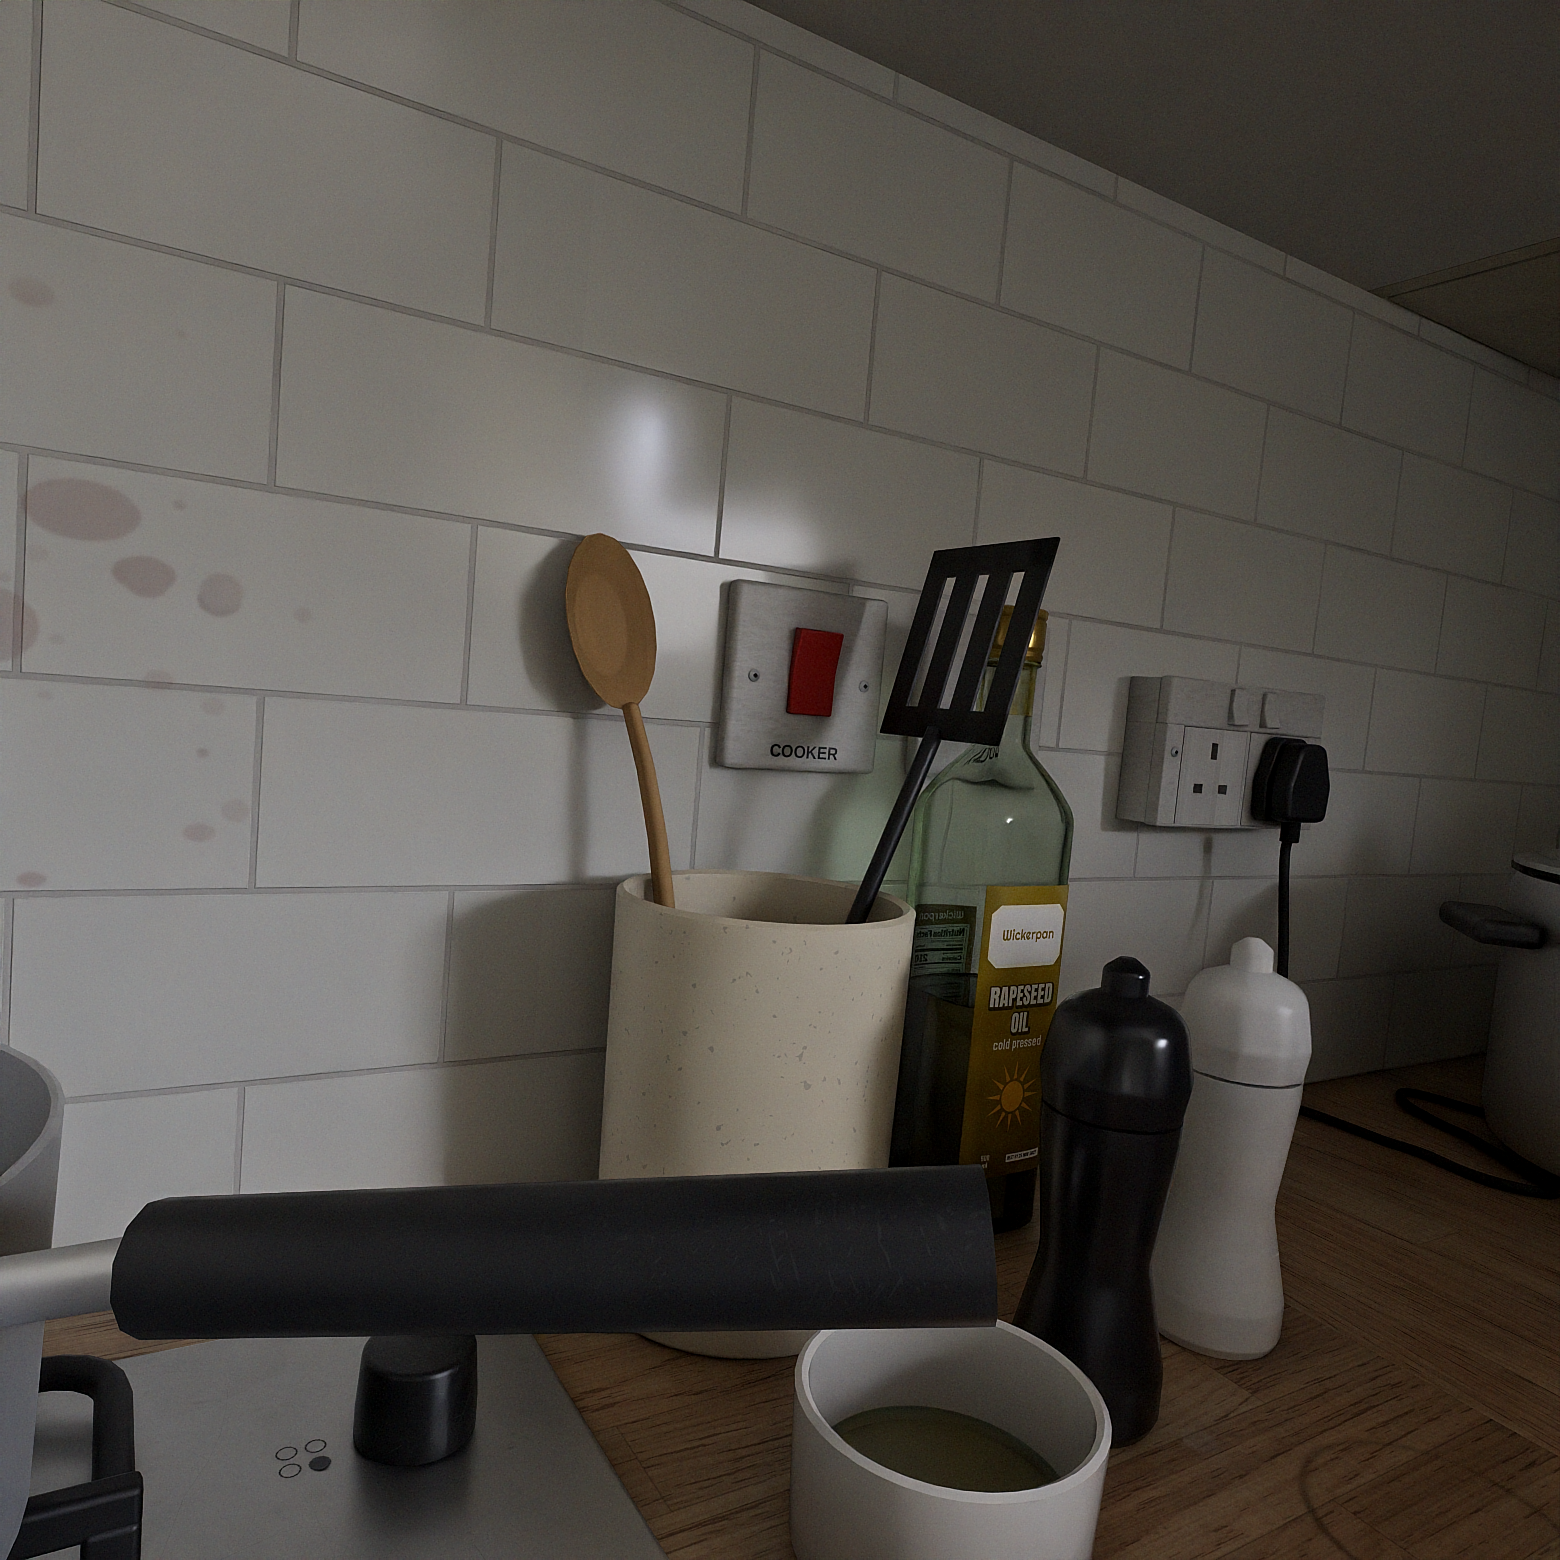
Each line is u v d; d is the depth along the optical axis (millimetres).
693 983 391
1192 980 447
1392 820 808
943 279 550
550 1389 366
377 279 417
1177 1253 440
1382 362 742
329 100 402
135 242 376
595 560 465
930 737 476
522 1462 331
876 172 523
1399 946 832
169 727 398
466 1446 335
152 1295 174
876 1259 166
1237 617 694
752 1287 166
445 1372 327
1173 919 694
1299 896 760
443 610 443
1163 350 635
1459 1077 840
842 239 518
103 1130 401
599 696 453
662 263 474
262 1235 176
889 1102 427
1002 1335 353
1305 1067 427
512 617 457
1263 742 670
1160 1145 365
